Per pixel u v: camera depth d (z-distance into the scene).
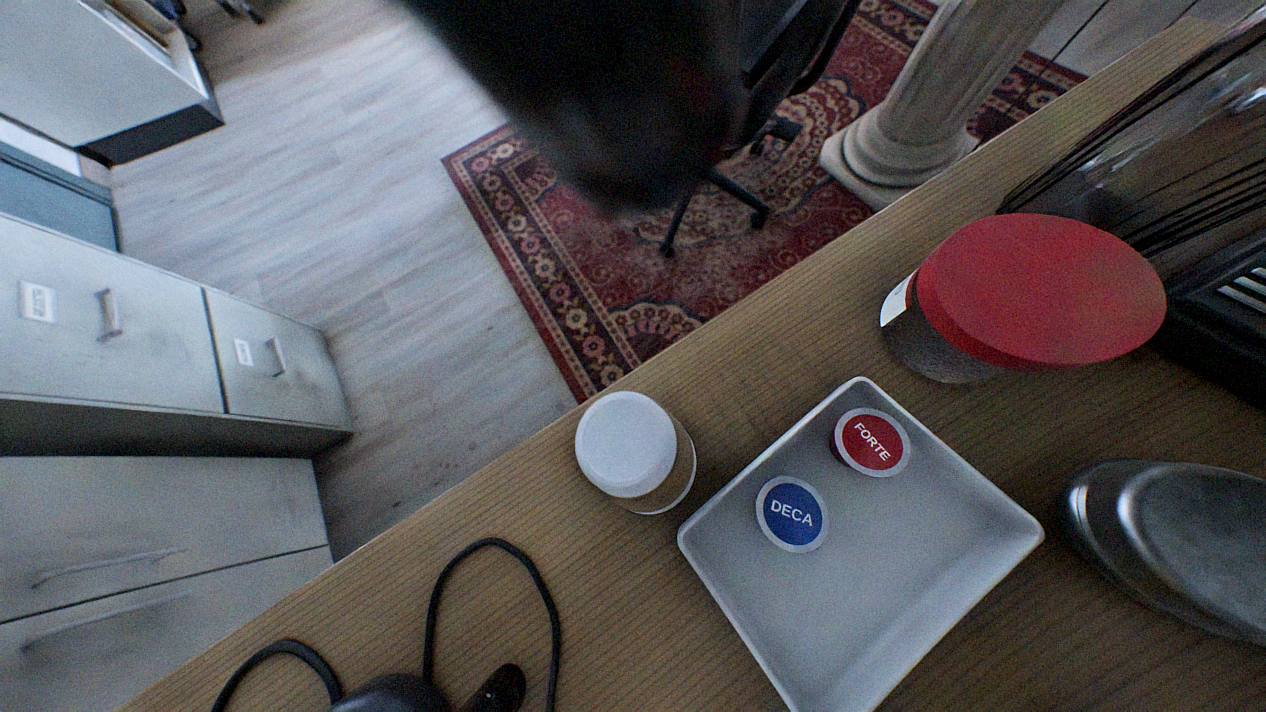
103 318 0.874
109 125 1.801
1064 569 0.209
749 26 0.904
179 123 1.877
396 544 0.258
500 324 1.353
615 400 0.162
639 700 0.211
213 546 0.881
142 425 0.857
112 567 0.755
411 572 0.250
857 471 0.209
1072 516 0.197
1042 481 0.222
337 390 1.323
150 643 0.743
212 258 1.644
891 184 1.247
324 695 0.234
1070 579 0.207
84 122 1.770
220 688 0.244
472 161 1.656
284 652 0.245
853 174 1.302
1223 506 0.177
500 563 0.244
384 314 1.437
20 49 1.596
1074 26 1.448
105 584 0.739
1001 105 1.374
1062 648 0.199
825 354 0.263
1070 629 0.201
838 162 1.328
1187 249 0.257
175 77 1.770
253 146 1.869
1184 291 0.225
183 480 0.903
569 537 0.244
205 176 1.828
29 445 0.784
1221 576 0.170
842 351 0.262
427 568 0.250
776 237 1.317
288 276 1.562
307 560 1.025
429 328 1.388
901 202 0.297
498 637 0.230
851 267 0.283
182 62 1.932
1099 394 0.234
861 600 0.210
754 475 0.238
